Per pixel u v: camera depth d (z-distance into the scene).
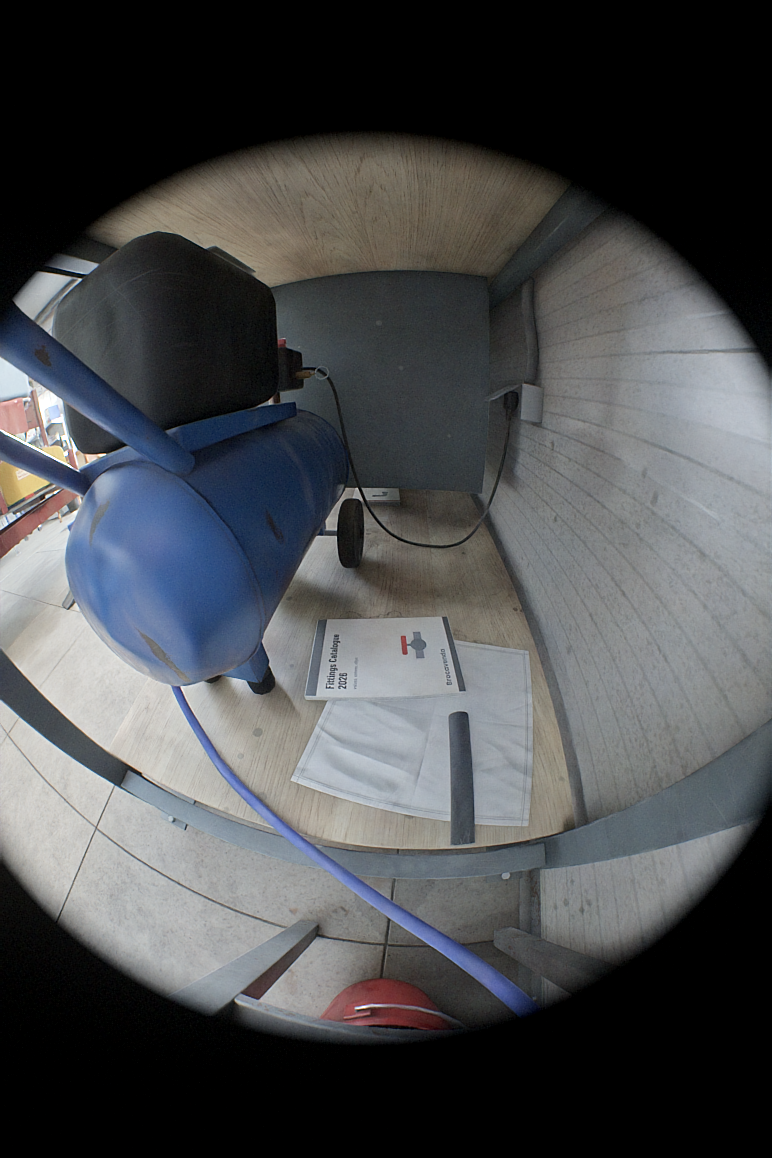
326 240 0.229
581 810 0.227
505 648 0.423
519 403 0.424
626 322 0.139
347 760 0.300
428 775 0.280
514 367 0.496
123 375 0.116
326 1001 0.118
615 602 0.261
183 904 0.213
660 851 0.090
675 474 0.148
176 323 0.111
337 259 0.298
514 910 0.217
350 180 0.103
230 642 0.219
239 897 0.250
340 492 0.515
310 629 0.478
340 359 0.497
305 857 0.214
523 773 0.263
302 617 0.502
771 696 0.052
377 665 0.402
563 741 0.328
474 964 0.069
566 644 0.376
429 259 0.293
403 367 0.496
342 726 0.337
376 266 0.333
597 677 0.281
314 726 0.338
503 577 0.575
